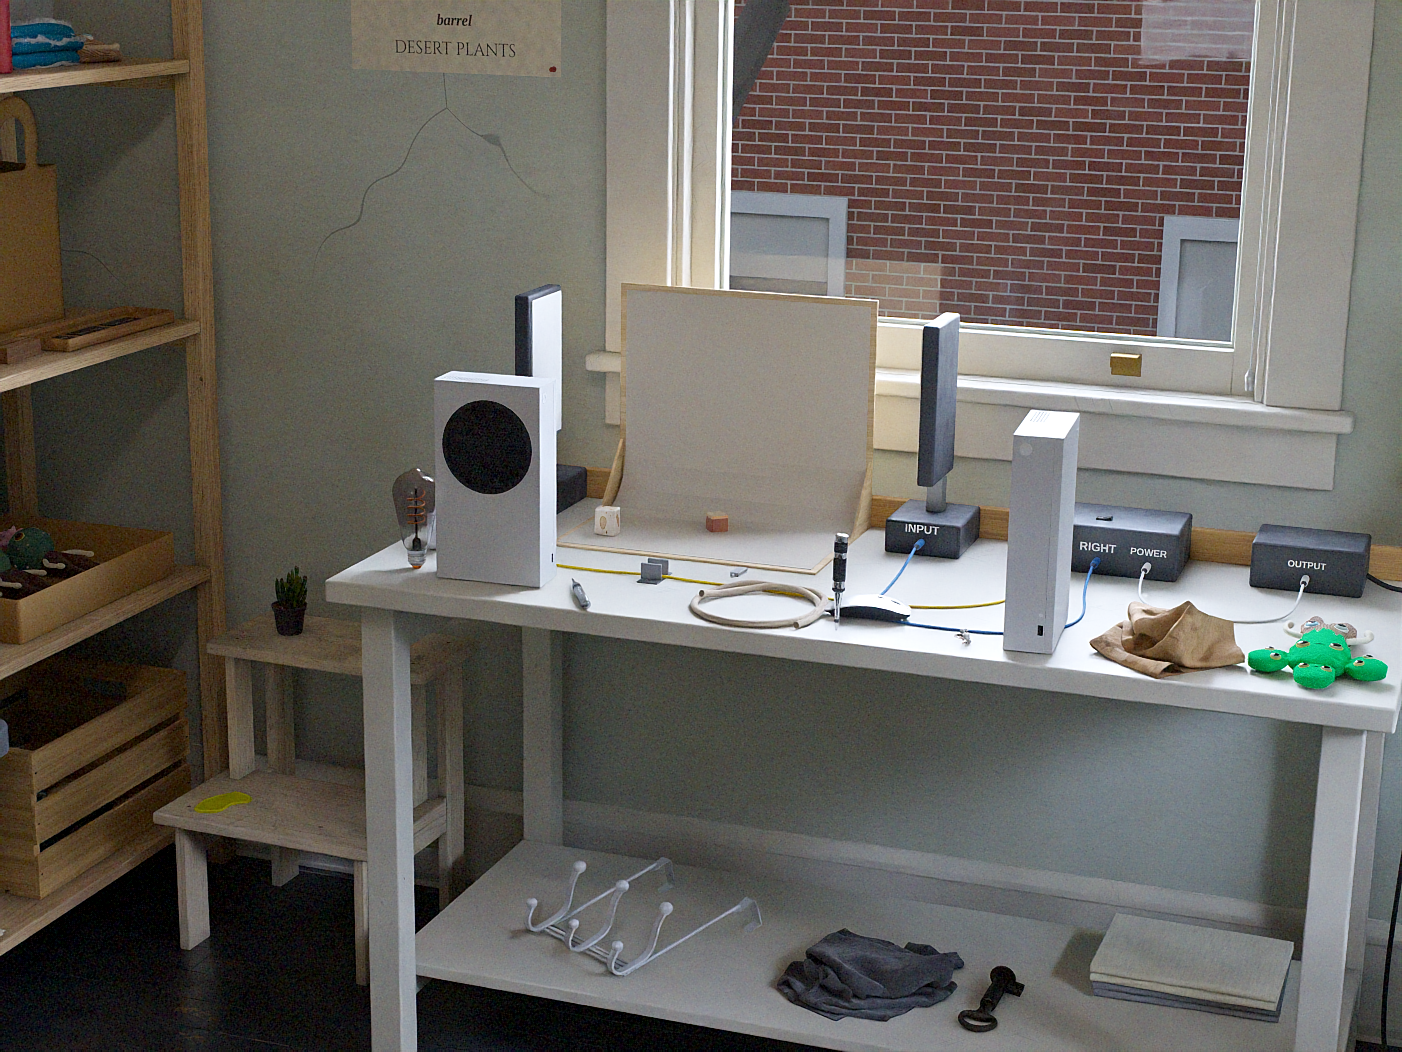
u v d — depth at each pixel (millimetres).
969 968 3386
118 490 4066
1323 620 3054
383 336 3818
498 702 3909
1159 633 2855
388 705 3223
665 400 3538
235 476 3978
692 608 3044
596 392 3713
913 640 2945
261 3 3748
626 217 3605
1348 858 2815
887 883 3727
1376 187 3238
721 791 3808
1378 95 3208
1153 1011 3262
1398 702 2749
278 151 3802
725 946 3445
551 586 3154
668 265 3604
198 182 3787
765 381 3476
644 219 3596
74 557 3875
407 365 3815
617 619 3032
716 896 3619
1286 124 3242
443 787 3826
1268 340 3338
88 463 4073
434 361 3797
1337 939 2844
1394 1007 3493
